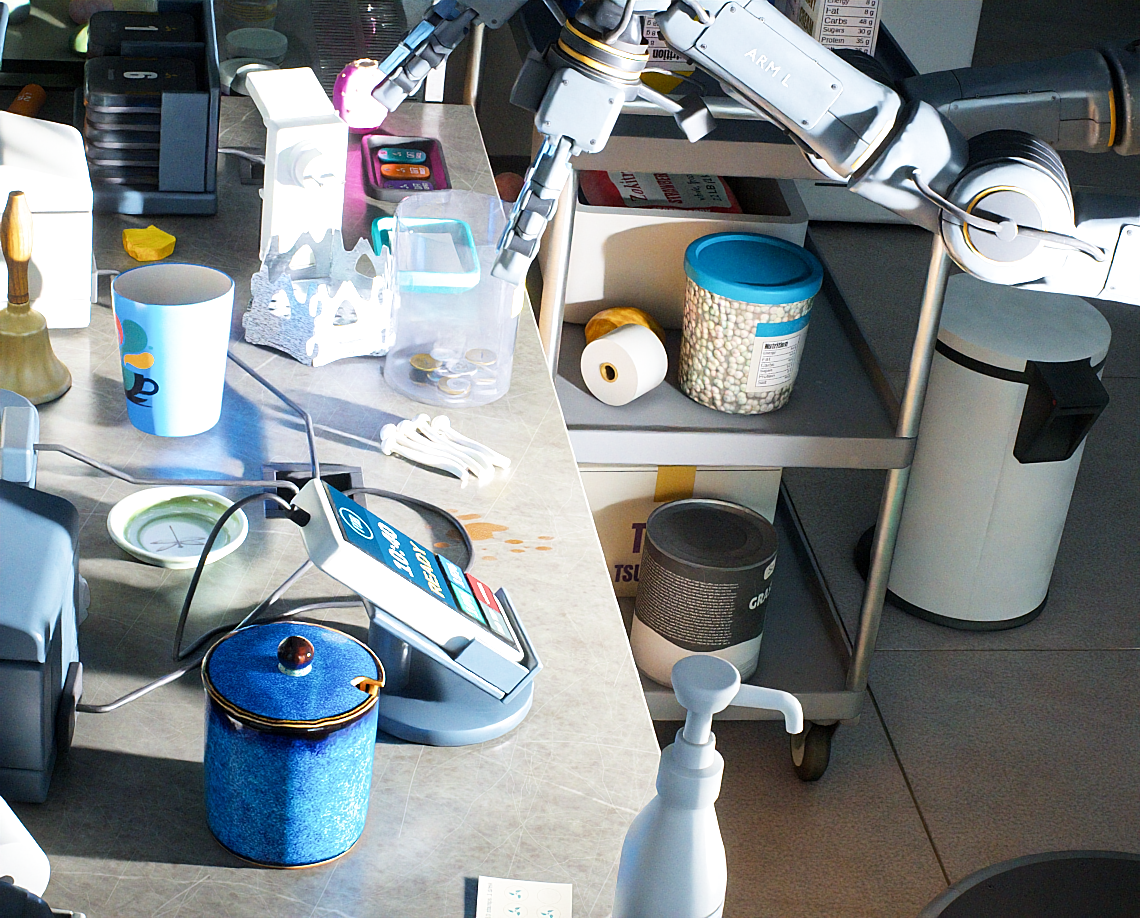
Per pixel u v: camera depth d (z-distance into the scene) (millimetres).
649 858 1251
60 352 1948
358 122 2365
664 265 2965
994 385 3245
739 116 2496
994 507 3330
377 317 1983
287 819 1409
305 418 1878
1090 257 1733
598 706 1608
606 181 3066
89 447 1825
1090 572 3597
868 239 4547
